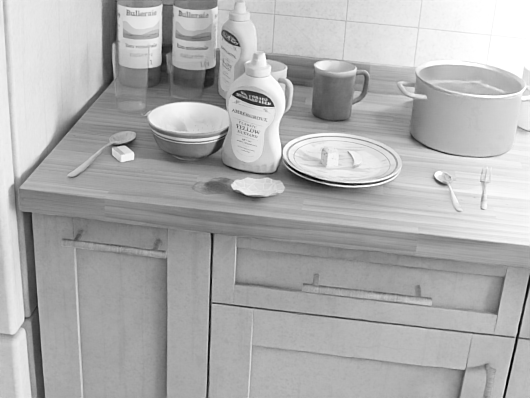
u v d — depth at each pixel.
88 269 1.425
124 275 1.421
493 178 1.462
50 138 1.504
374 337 1.400
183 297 1.414
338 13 1.778
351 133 1.607
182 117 1.521
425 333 1.386
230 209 1.303
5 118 1.293
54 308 1.456
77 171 1.384
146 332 1.462
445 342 1.388
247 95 1.371
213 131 1.406
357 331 1.400
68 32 1.539
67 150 1.463
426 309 1.367
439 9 1.748
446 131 1.528
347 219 1.296
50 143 1.507
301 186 1.389
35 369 1.541
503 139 1.539
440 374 1.424
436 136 1.543
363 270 1.361
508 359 1.386
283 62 1.817
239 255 1.378
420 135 1.574
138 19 1.696
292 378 1.463
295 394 1.477
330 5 1.773
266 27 1.809
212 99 1.727
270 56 1.815
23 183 1.340
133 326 1.460
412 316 1.376
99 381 1.519
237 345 1.440
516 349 1.377
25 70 1.353
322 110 1.651
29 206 1.334
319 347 1.421
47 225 1.391
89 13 1.648
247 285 1.393
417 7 1.752
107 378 1.514
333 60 1.683
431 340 1.390
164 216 1.311
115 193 1.328
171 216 1.309
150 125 1.430
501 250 1.264
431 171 1.473
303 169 1.400
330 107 1.642
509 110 1.517
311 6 1.779
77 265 1.424
